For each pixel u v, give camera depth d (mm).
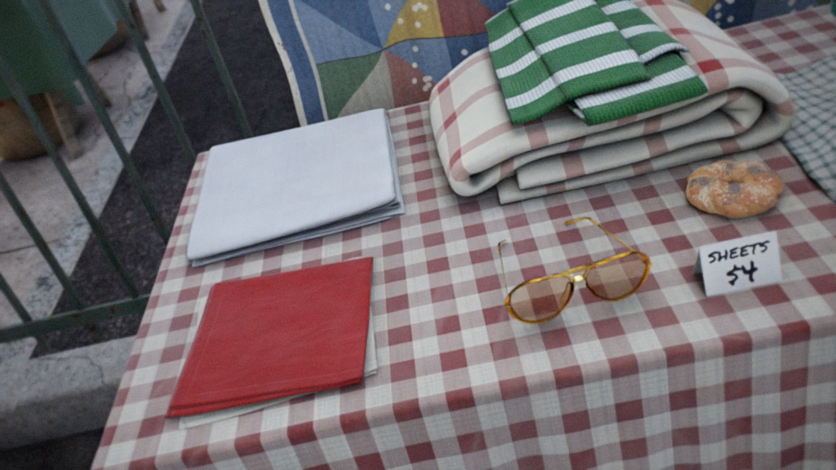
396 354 759
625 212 865
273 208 998
